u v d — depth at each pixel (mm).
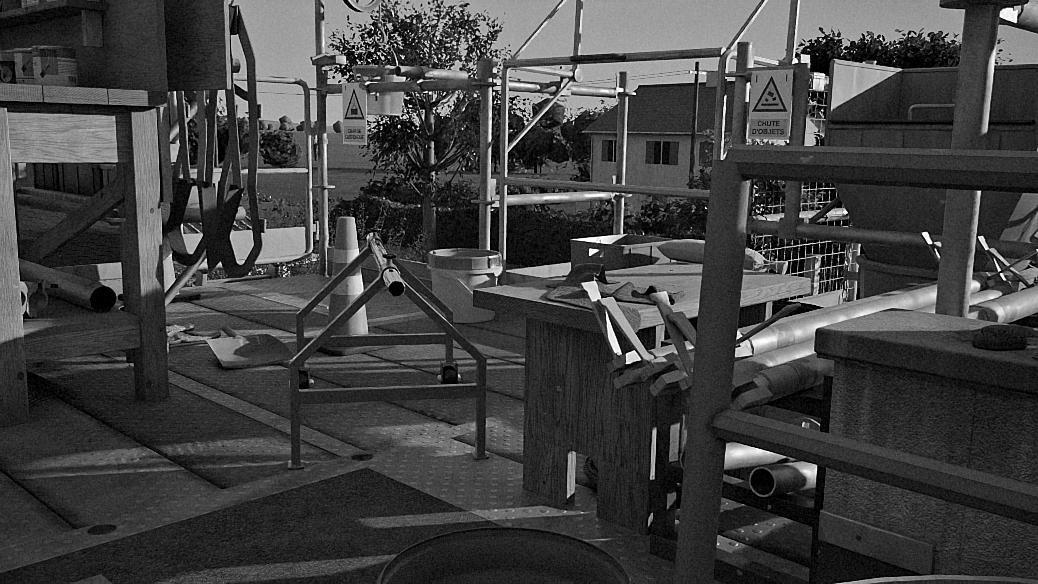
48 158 2397
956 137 1446
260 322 3745
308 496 1975
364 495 1986
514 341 3485
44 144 2386
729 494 1601
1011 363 1140
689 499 696
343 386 2837
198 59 2623
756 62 3348
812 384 1507
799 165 628
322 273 5016
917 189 2835
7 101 2315
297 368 2101
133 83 2628
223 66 2531
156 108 2585
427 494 1997
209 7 2549
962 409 1201
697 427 689
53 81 2590
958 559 1226
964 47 1426
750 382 1394
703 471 690
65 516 1857
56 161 2411
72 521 1833
